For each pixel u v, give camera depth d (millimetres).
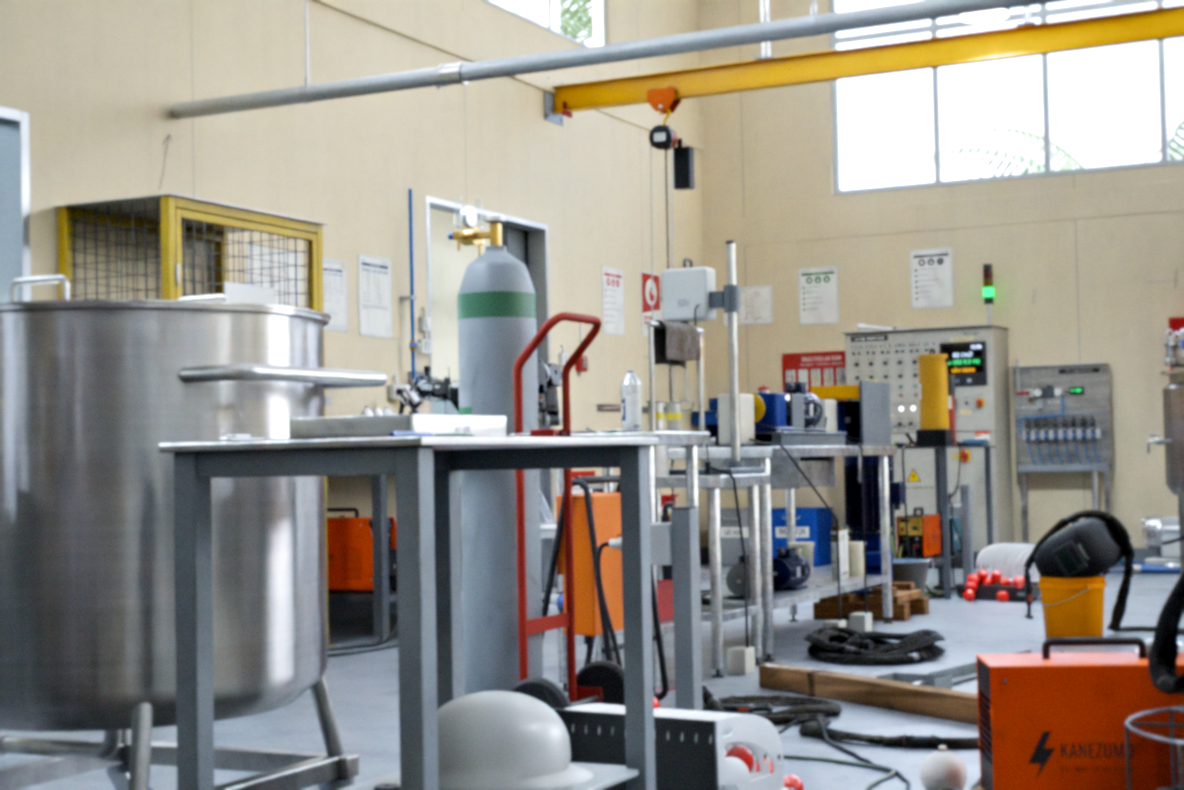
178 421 2921
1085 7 11691
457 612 3258
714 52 12826
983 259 11909
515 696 2994
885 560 7884
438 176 9495
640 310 11799
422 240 9323
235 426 2982
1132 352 11461
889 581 7882
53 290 6852
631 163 11755
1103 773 3514
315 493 3175
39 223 6798
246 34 8017
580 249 11017
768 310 12582
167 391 2915
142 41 7376
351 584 7687
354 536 7687
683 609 4958
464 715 2950
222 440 2622
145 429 2899
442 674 3244
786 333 12521
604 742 3379
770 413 6789
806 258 12470
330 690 5951
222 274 7699
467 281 4813
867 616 7392
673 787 3291
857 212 12305
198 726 2583
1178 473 8833
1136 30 9216
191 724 2585
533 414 4813
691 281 6382
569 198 10905
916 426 11630
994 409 11409
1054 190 11711
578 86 10666
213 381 2898
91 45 7098
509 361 4765
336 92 7125
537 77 10531
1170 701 3507
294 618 3080
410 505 2428
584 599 5242
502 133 10159
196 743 2580
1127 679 3516
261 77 8106
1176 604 3011
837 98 12441
